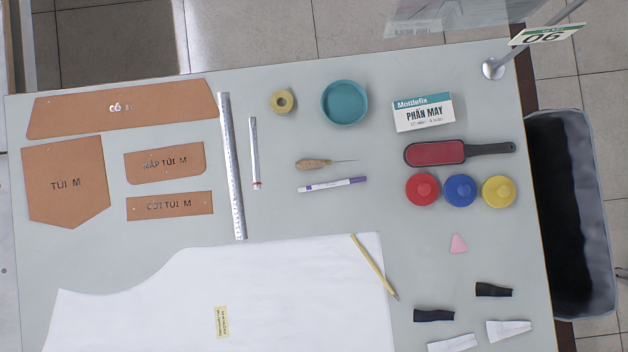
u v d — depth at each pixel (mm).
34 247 978
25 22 1140
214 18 1832
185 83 1000
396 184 989
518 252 980
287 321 968
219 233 981
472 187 975
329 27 1831
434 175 991
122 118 995
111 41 1825
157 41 1825
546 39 793
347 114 988
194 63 1819
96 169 988
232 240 980
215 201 986
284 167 991
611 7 1839
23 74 1114
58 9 1832
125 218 983
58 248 978
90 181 986
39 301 971
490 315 971
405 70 1006
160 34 1827
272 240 981
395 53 1008
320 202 986
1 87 1051
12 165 990
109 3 1835
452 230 983
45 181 986
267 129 996
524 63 1823
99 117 995
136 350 963
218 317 968
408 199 984
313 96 1001
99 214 983
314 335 966
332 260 976
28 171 987
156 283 972
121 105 996
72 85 1813
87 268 976
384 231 982
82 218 981
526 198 988
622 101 1814
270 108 999
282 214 984
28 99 999
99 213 983
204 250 976
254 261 976
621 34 1832
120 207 984
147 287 971
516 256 980
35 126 993
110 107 996
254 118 997
